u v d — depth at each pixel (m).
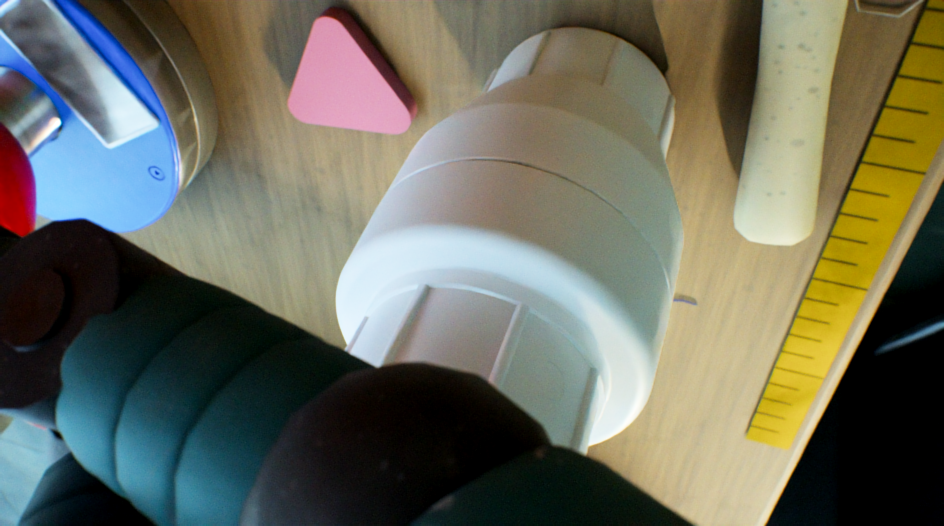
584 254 0.180
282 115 0.316
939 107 0.234
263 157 0.335
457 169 0.194
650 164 0.209
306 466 0.051
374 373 0.056
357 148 0.316
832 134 0.252
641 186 0.202
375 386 0.054
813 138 0.235
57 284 0.068
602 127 0.206
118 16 0.278
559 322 0.181
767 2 0.215
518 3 0.253
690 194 0.283
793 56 0.219
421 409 0.051
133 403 0.060
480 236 0.178
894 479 1.184
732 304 0.312
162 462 0.058
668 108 0.251
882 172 0.254
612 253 0.185
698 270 0.306
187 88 0.302
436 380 0.054
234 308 0.065
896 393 1.315
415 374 0.055
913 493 1.135
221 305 0.066
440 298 0.181
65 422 0.065
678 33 0.244
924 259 1.360
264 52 0.297
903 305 1.438
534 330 0.178
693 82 0.254
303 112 0.302
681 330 0.330
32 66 0.291
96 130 0.304
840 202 0.267
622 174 0.200
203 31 0.299
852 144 0.252
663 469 0.401
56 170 0.332
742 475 0.385
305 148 0.324
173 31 0.295
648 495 0.050
